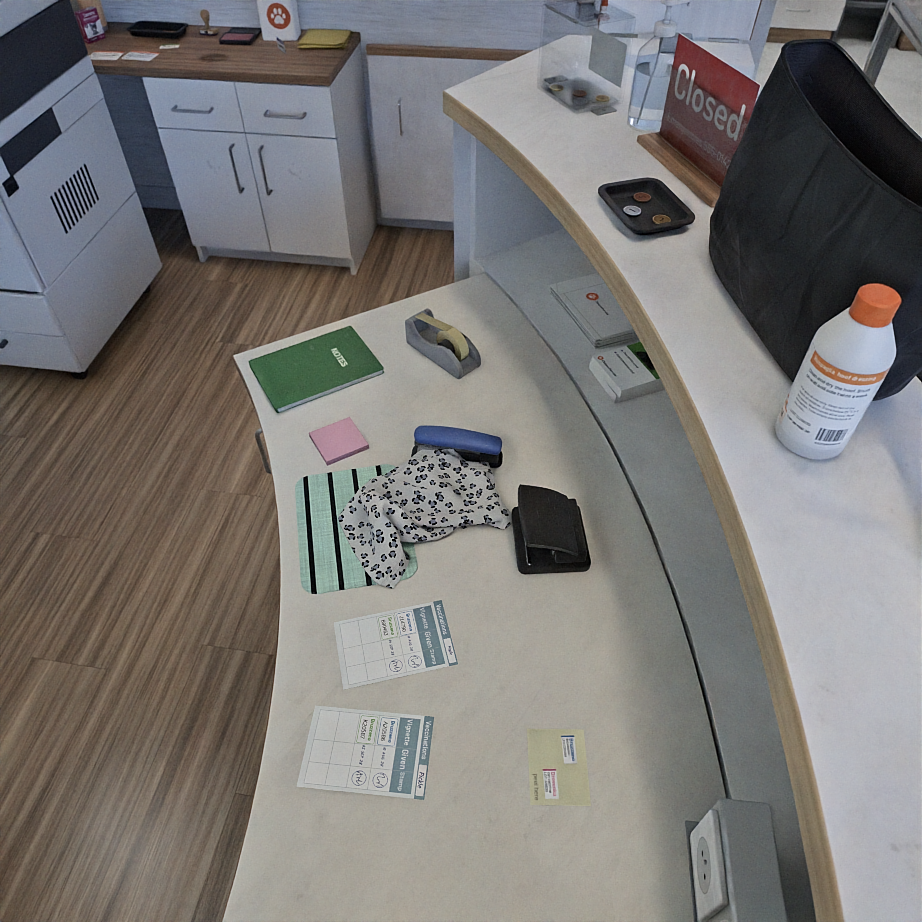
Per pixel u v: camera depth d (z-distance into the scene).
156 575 1.940
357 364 1.352
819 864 0.497
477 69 2.488
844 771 0.522
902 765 0.525
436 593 1.040
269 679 1.743
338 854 0.817
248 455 2.223
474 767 0.879
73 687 1.733
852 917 0.462
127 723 1.674
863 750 0.532
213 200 2.678
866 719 0.547
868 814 0.503
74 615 1.862
